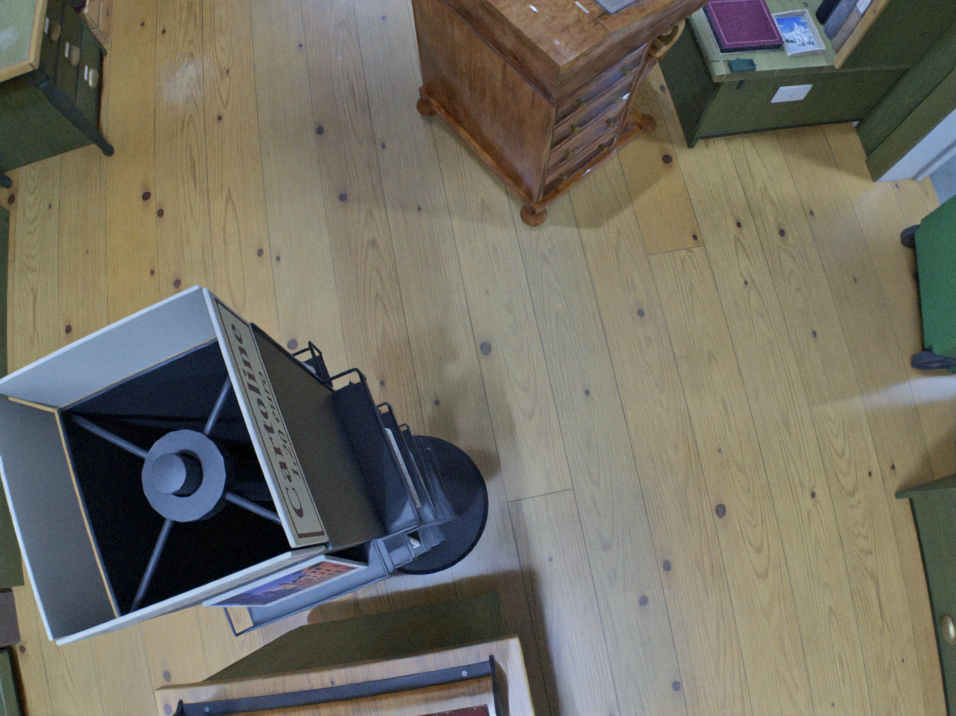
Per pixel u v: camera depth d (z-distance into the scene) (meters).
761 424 2.022
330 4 2.371
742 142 2.233
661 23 1.519
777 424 2.021
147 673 1.863
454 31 1.637
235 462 0.765
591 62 1.450
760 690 1.847
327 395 0.638
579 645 1.886
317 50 2.323
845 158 2.223
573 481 1.990
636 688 1.856
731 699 1.843
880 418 2.022
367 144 2.234
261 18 2.362
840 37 1.764
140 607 0.424
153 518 0.503
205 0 2.391
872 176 2.195
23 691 1.838
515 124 1.742
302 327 2.096
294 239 2.161
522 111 1.653
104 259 2.155
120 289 2.130
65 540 0.372
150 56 2.337
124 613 0.401
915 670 1.843
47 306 2.121
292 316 2.104
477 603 1.669
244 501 0.421
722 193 2.190
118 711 1.834
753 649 1.875
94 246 2.166
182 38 2.351
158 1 2.399
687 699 1.846
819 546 1.938
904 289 2.116
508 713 1.005
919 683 1.833
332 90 2.283
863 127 2.197
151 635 1.889
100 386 0.419
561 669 1.872
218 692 1.010
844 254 2.143
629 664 1.872
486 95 1.761
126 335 0.371
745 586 1.917
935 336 1.869
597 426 2.025
